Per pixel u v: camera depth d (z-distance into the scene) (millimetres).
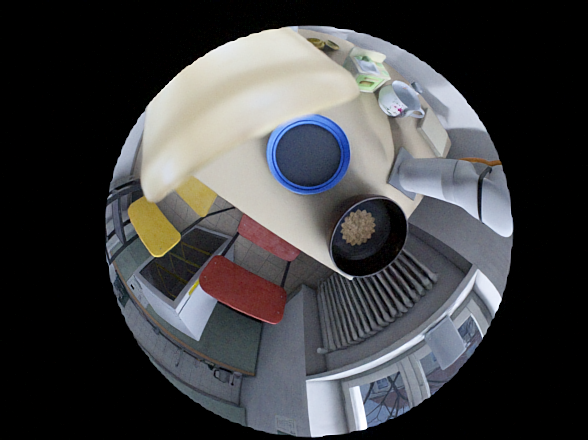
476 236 253
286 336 1002
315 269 1336
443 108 150
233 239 604
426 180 197
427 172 188
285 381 589
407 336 330
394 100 161
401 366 370
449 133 227
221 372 728
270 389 583
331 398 408
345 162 268
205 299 689
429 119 197
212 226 1083
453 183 130
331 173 291
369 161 284
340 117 238
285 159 271
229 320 1277
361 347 613
